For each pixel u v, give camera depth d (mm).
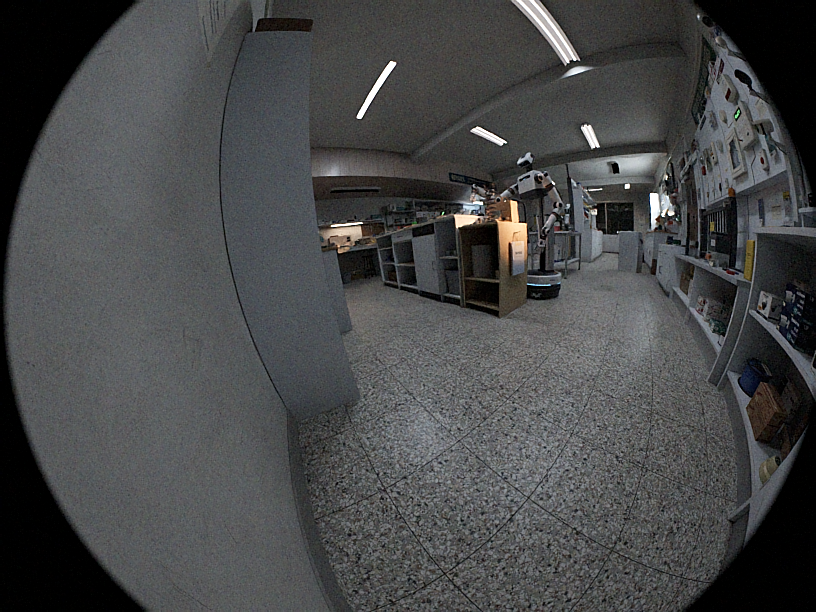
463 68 1279
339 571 175
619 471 267
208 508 81
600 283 2081
